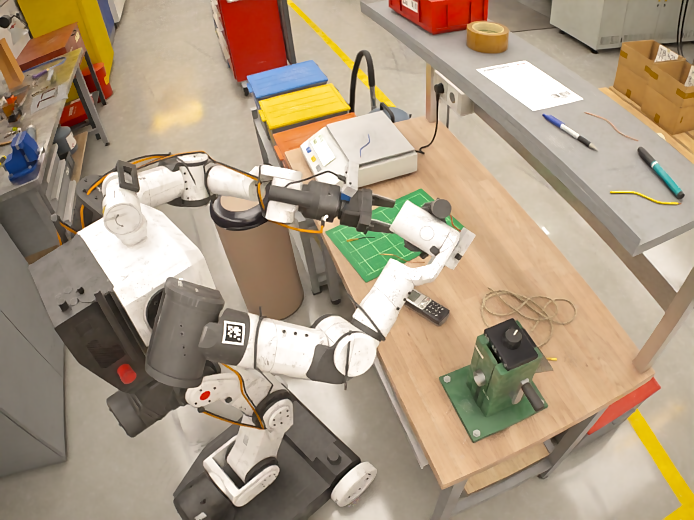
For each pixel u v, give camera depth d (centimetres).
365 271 134.9
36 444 171.4
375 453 186.9
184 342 69.0
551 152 78.7
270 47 369.7
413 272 85.7
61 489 178.0
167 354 68.8
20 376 171.5
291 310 235.2
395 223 87.2
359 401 203.3
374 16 133.1
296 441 173.2
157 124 379.3
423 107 358.4
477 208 149.1
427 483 176.5
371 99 265.3
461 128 335.7
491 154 312.7
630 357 108.9
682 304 86.2
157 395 99.0
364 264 136.7
